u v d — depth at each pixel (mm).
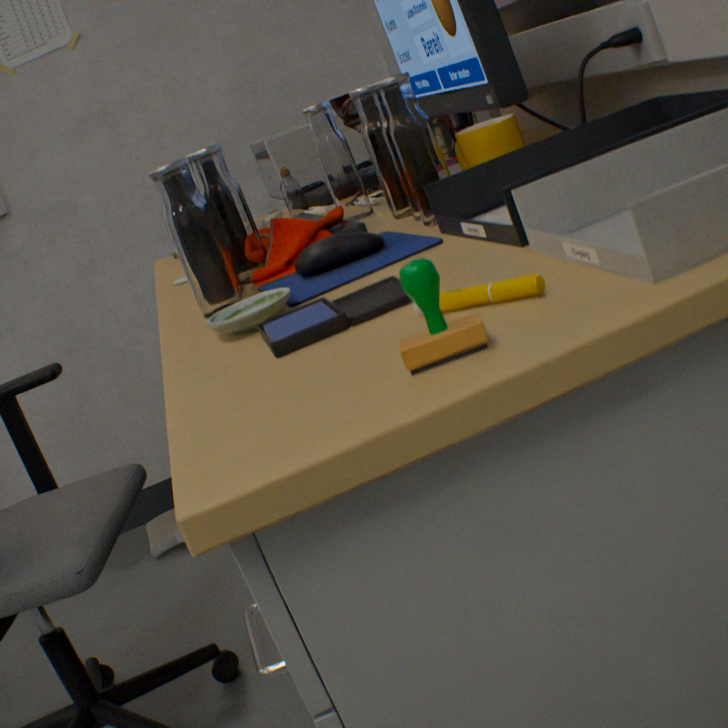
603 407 670
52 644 1689
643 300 669
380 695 677
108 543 1545
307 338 902
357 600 660
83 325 2798
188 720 1803
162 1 2671
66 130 2687
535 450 665
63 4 2616
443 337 696
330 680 667
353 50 2805
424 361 700
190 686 1926
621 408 673
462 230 1116
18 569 1496
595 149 1225
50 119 2671
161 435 2902
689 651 725
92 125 2699
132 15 2662
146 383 2865
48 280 2754
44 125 2671
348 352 831
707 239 693
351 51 2805
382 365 758
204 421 795
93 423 2855
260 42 2749
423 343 697
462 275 945
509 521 671
